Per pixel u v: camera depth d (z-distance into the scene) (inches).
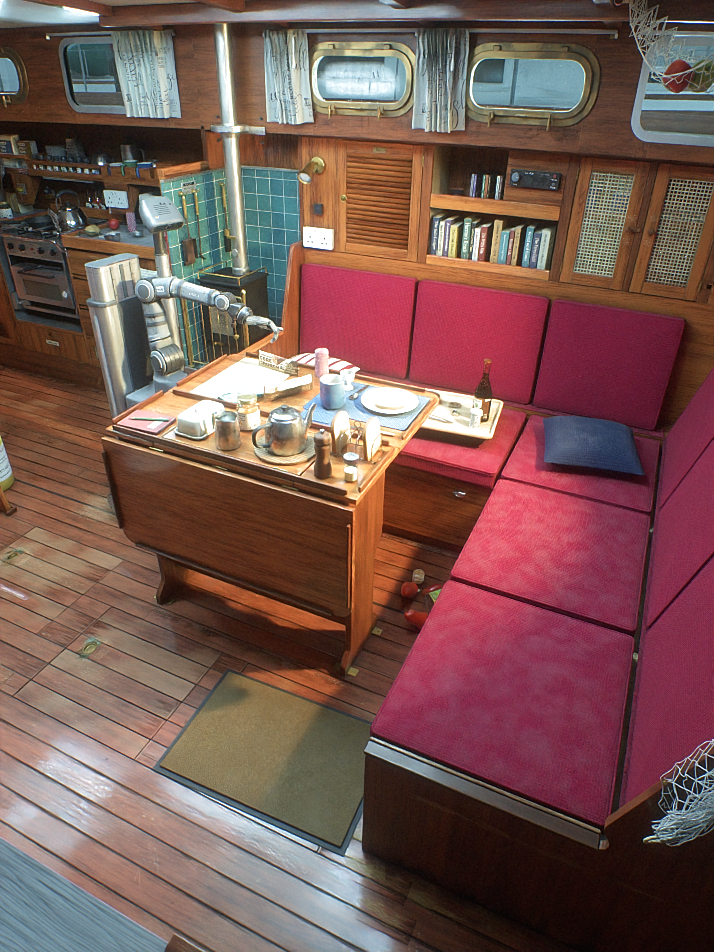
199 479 72.25
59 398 148.04
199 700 78.42
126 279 93.54
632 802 44.24
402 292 110.30
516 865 53.31
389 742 55.32
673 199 97.75
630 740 54.77
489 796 50.93
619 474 90.90
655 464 94.56
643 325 96.23
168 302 98.28
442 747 54.38
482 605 68.64
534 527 79.88
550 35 81.28
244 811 66.60
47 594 93.52
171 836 64.29
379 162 103.70
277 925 57.63
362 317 114.90
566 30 78.66
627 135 83.19
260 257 125.75
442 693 58.60
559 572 72.96
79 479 119.44
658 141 81.88
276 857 62.79
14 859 28.92
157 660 83.59
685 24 74.91
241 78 101.34
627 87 80.57
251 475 70.63
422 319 110.81
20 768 70.12
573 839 48.13
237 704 77.53
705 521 62.53
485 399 95.77
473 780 52.07
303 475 68.50
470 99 88.36
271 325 88.76
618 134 83.57
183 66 104.41
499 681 59.64
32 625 88.28
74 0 86.18
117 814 66.07
